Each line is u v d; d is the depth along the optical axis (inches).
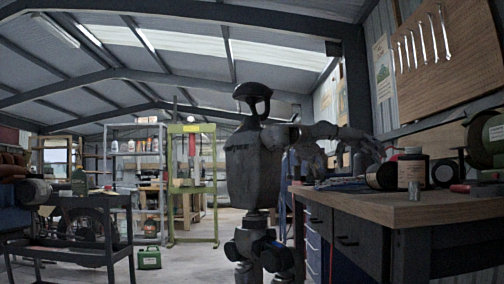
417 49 78.08
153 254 143.54
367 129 124.78
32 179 59.16
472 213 21.83
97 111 368.01
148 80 247.03
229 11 129.05
